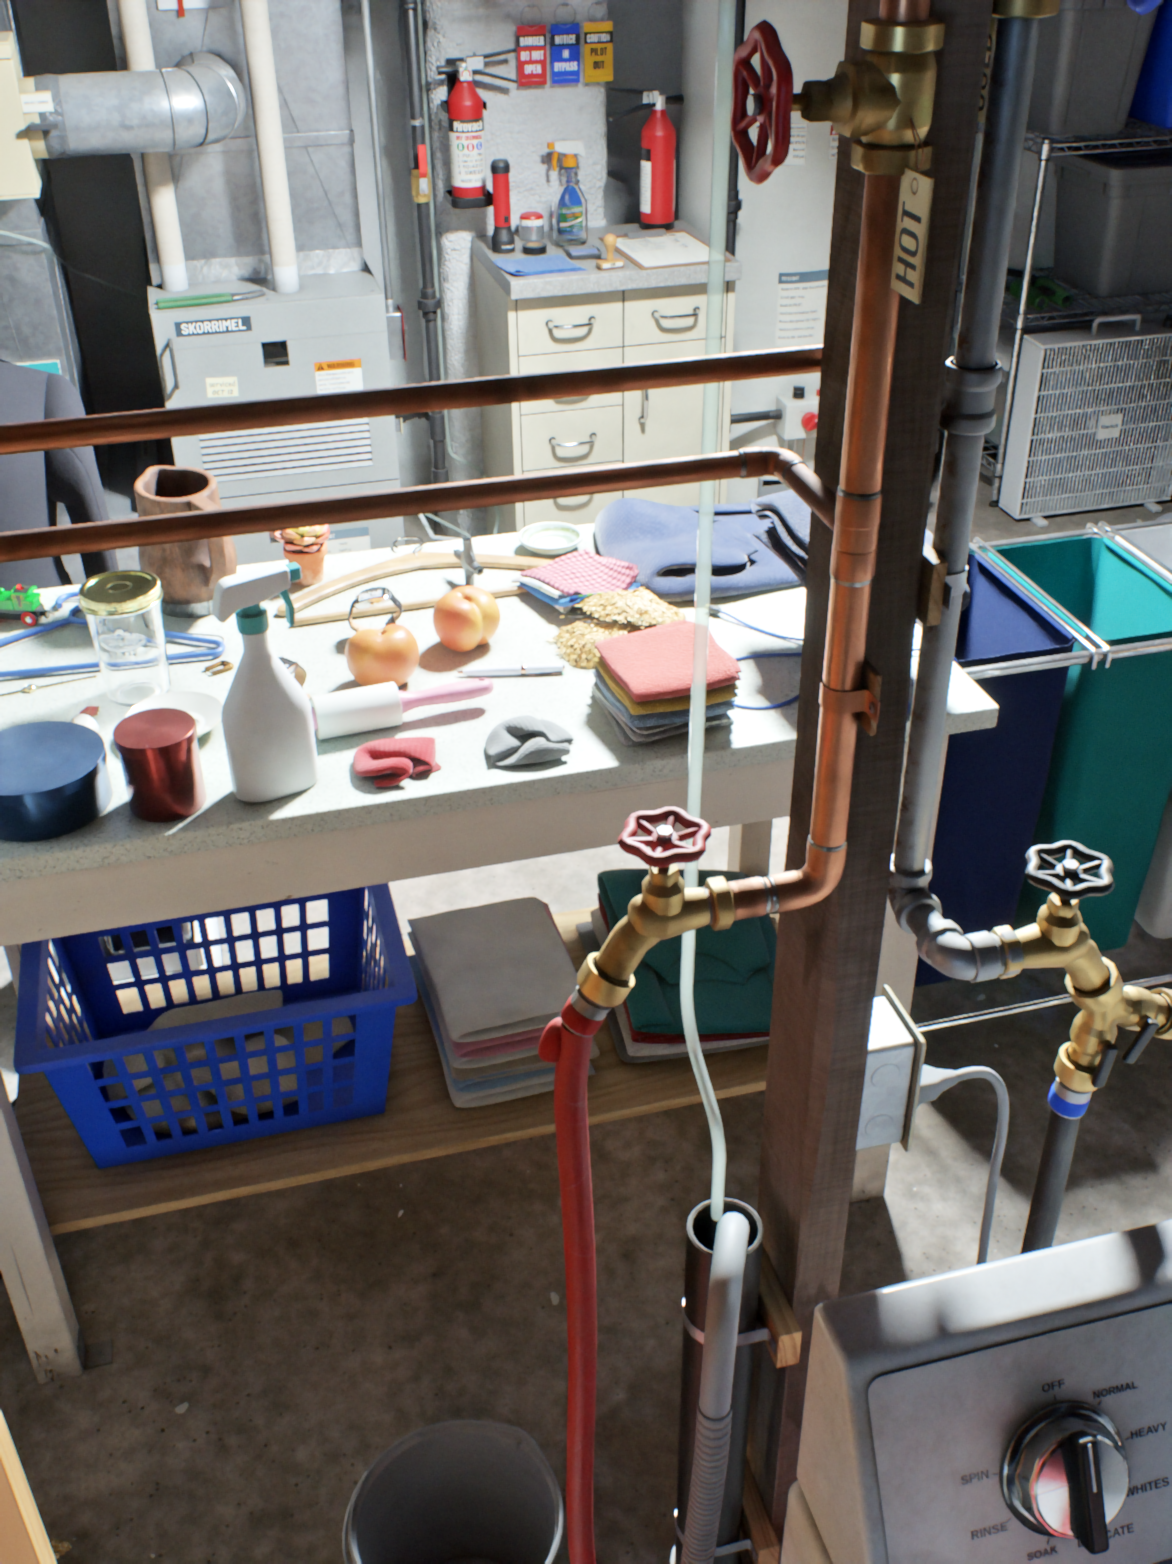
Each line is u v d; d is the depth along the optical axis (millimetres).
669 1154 2446
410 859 1806
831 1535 928
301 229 3598
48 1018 2384
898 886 1004
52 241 3595
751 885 940
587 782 1752
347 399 827
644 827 913
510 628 2042
